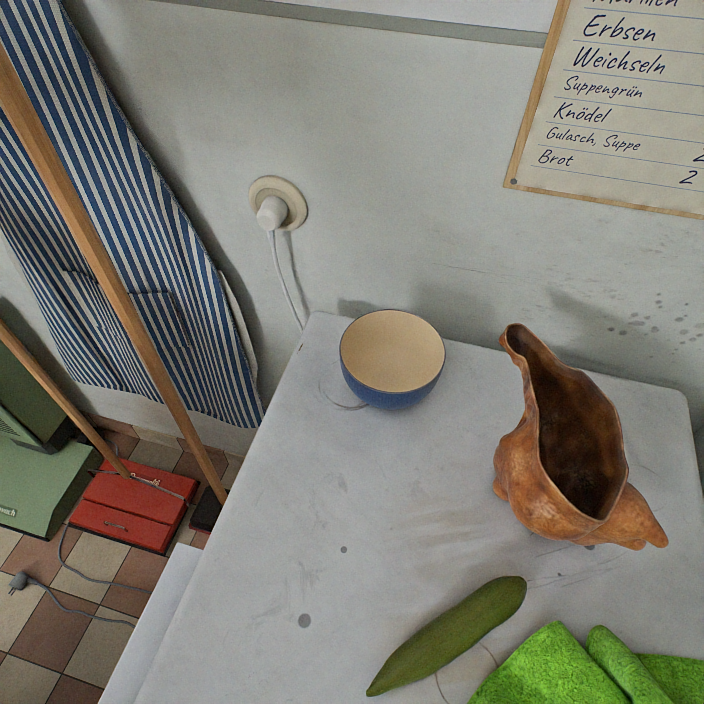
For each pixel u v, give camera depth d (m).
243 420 1.073
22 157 0.685
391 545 0.514
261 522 0.527
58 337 1.024
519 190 0.551
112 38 0.550
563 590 0.489
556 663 0.420
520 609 0.478
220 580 0.492
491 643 0.460
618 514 0.444
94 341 1.017
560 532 0.449
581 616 0.475
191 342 0.933
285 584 0.490
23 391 1.180
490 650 0.457
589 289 0.628
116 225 0.723
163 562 1.305
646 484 0.558
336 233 0.674
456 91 0.490
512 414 0.612
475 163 0.541
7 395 1.138
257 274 0.786
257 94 0.551
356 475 0.561
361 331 0.621
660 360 0.687
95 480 1.378
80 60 0.541
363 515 0.533
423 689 0.438
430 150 0.544
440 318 0.745
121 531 1.297
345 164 0.588
